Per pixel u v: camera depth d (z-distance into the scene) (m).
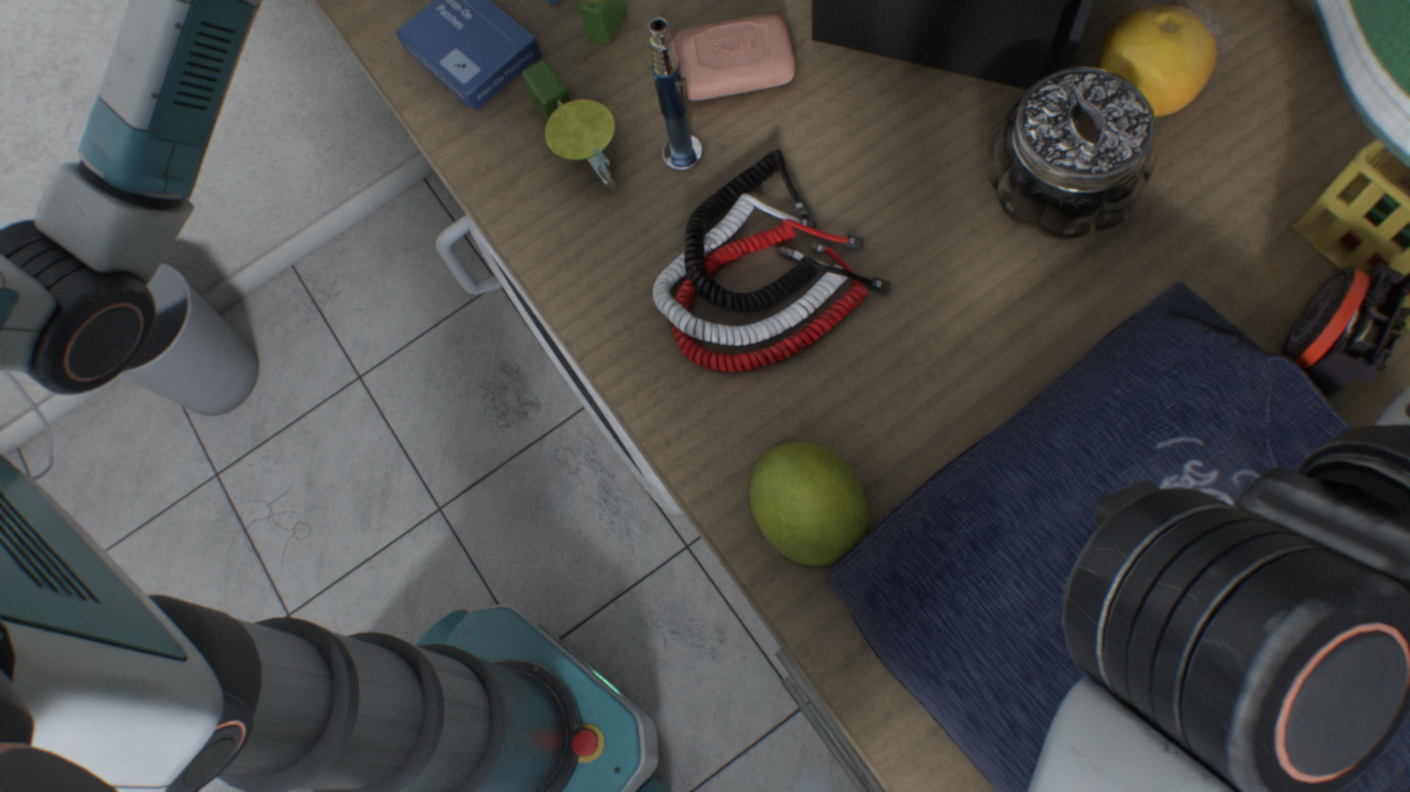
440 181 1.893
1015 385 0.667
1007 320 0.685
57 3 1.259
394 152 1.818
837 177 0.744
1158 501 0.298
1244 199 0.694
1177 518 0.288
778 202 0.743
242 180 1.657
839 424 0.673
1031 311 0.685
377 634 0.874
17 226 0.672
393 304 1.806
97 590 0.425
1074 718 0.302
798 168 0.751
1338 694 0.248
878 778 0.606
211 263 1.757
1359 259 0.646
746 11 0.813
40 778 0.239
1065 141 0.640
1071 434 0.592
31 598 0.364
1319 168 0.695
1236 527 0.277
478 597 1.585
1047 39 0.697
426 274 1.821
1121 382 0.600
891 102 0.762
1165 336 0.608
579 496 1.625
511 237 0.762
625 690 1.502
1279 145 0.706
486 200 0.778
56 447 1.790
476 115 0.810
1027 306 0.686
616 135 0.784
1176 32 0.670
